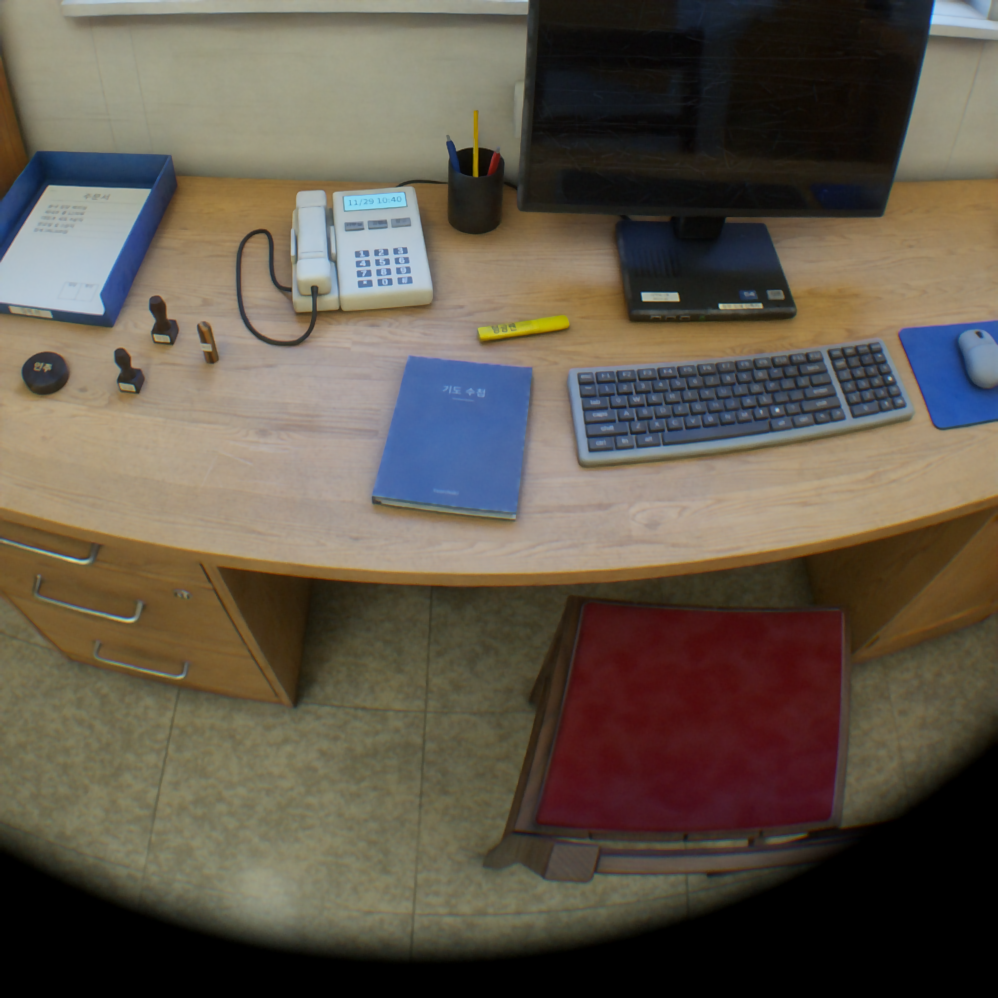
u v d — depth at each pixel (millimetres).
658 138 959
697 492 730
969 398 774
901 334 897
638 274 1021
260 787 895
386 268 1022
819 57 891
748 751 609
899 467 711
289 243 1122
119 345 927
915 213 1138
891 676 965
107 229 1129
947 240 1068
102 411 828
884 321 928
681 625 800
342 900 690
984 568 844
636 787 593
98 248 1088
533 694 1035
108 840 732
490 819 850
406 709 1064
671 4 886
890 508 664
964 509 644
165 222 1159
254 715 1034
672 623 804
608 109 949
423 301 1004
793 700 662
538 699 1044
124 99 1226
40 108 1243
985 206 1138
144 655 972
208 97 1217
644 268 1031
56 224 1134
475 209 1119
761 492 718
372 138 1240
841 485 707
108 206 1180
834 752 573
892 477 701
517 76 1177
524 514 724
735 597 1224
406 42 1158
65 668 1057
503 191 1235
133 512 707
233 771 920
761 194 978
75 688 1021
